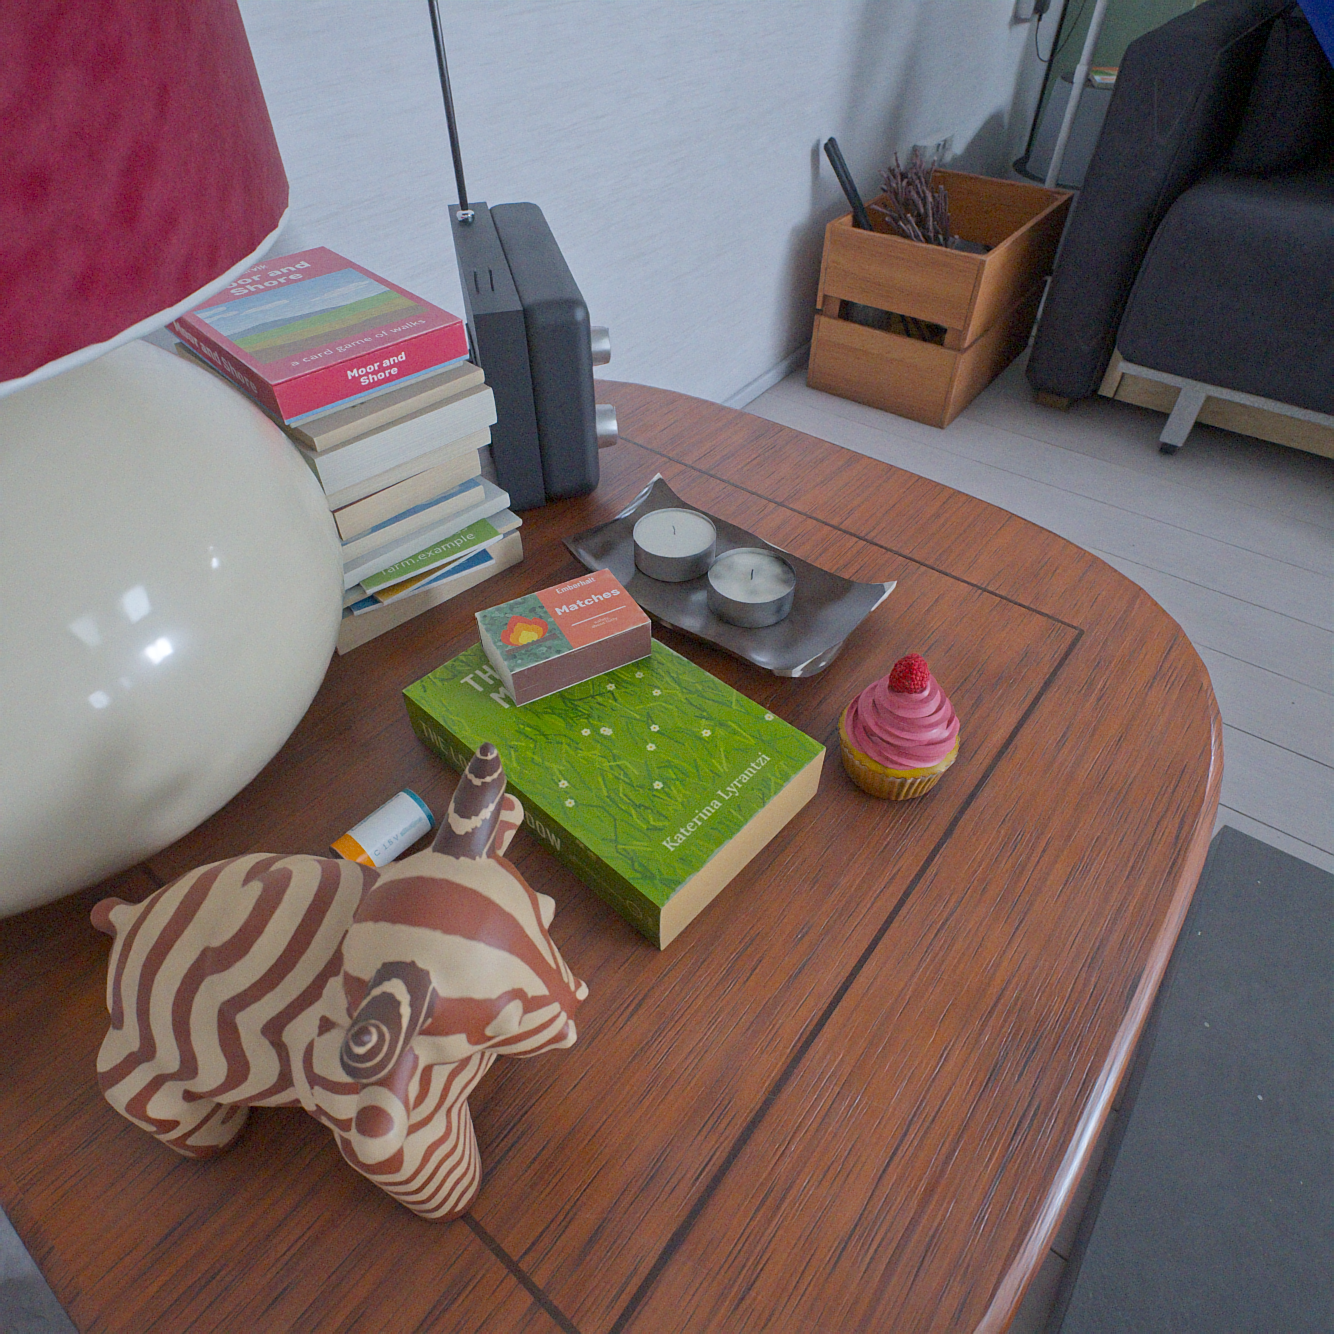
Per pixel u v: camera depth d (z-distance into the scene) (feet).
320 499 1.454
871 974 1.309
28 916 1.388
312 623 1.333
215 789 1.244
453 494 1.898
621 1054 1.225
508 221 2.248
